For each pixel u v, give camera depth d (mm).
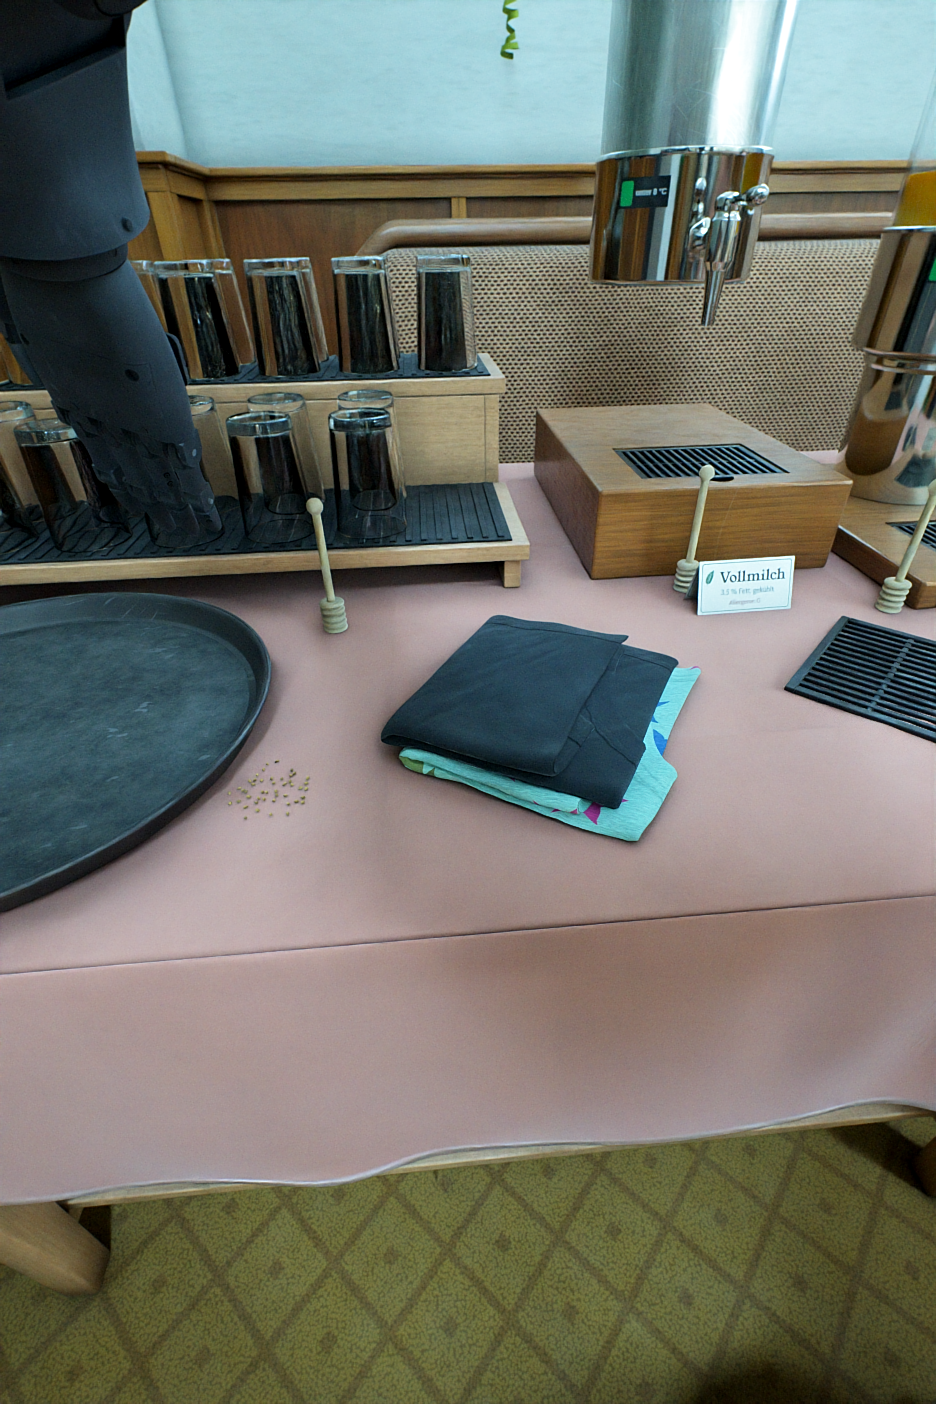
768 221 1161
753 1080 414
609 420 773
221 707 439
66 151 231
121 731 419
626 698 428
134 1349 724
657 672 458
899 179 1216
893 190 1226
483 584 603
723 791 371
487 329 1172
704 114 536
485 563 642
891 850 334
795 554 607
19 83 218
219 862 334
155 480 381
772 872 323
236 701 445
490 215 1208
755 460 632
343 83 1088
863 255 1175
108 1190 440
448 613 556
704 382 1245
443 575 620
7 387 630
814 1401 683
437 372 669
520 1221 813
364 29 1052
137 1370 710
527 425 1257
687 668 471
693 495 564
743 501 571
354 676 476
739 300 1184
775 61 531
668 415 791
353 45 1062
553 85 1112
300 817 359
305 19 1039
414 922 303
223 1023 317
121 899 316
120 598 546
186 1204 833
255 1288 764
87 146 238
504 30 1066
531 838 344
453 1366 709
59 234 244
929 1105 472
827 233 1180
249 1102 365
